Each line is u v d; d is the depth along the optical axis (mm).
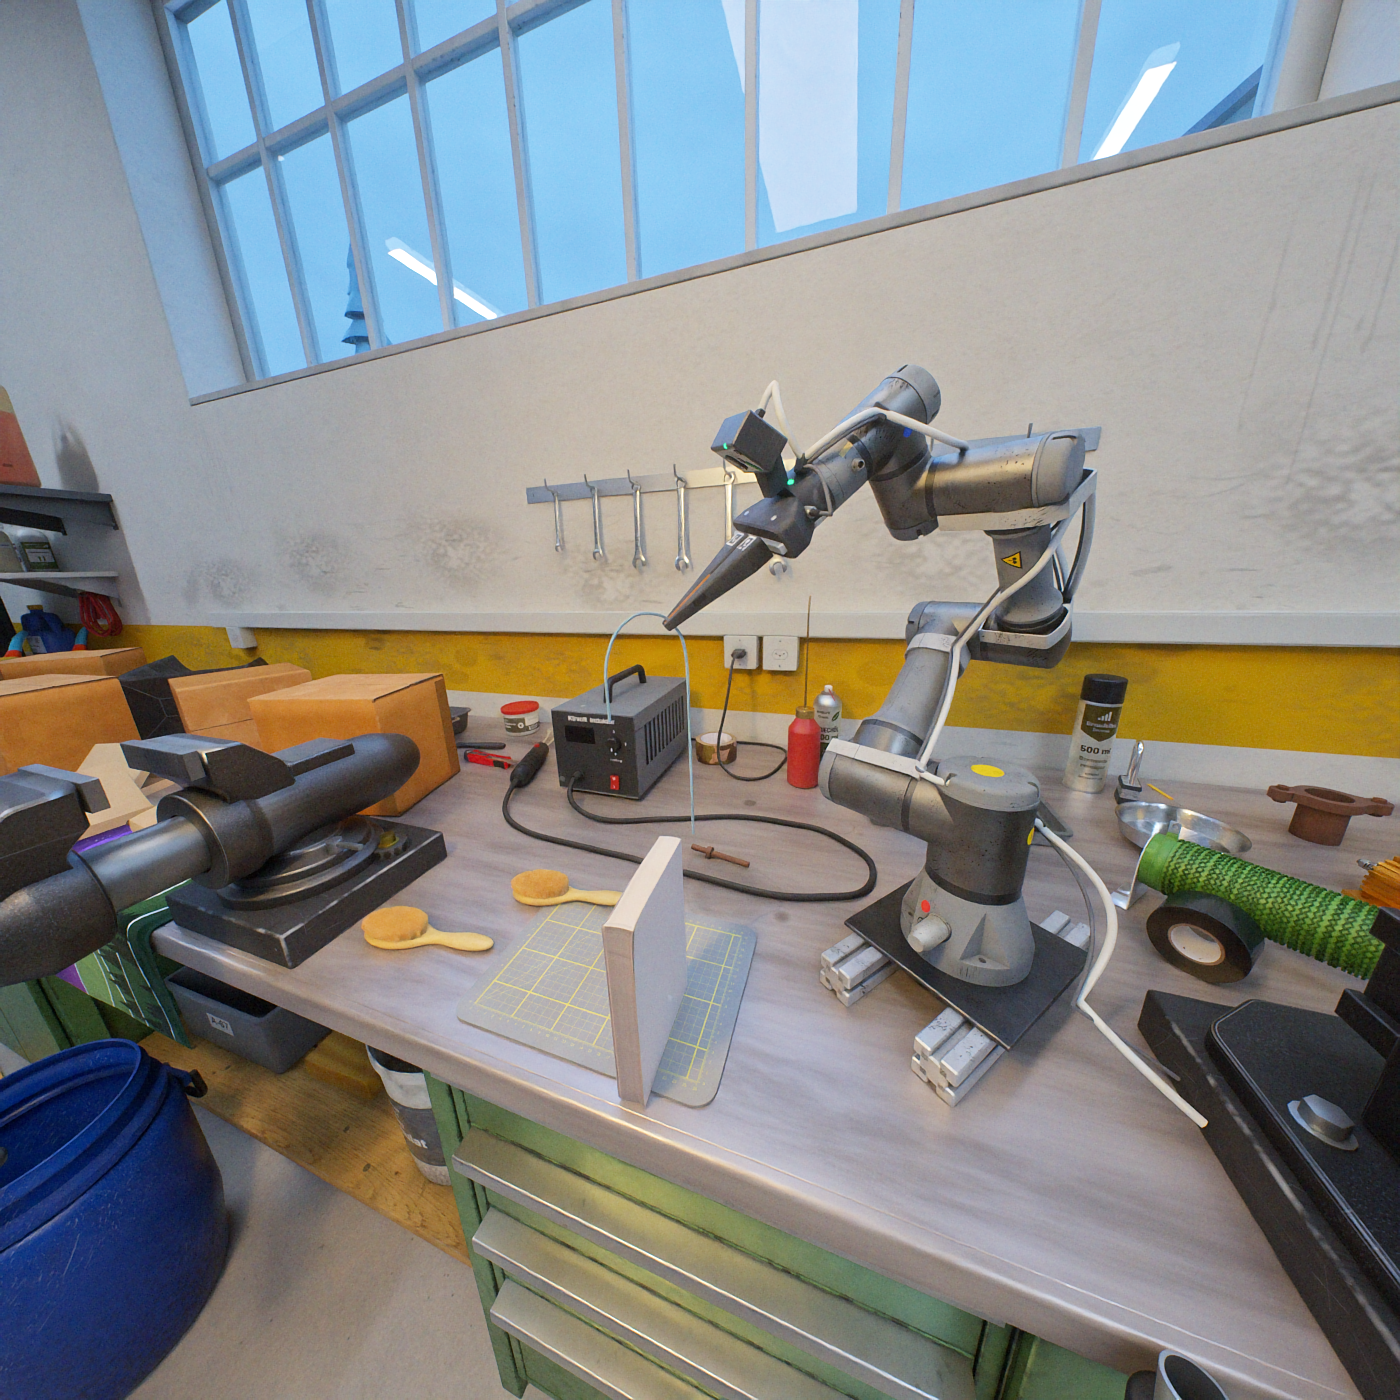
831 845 772
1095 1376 335
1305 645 813
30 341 1837
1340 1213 280
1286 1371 265
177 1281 805
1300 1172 305
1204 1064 379
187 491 1759
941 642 584
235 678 1232
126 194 1477
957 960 464
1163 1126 380
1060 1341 297
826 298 940
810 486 442
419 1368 796
